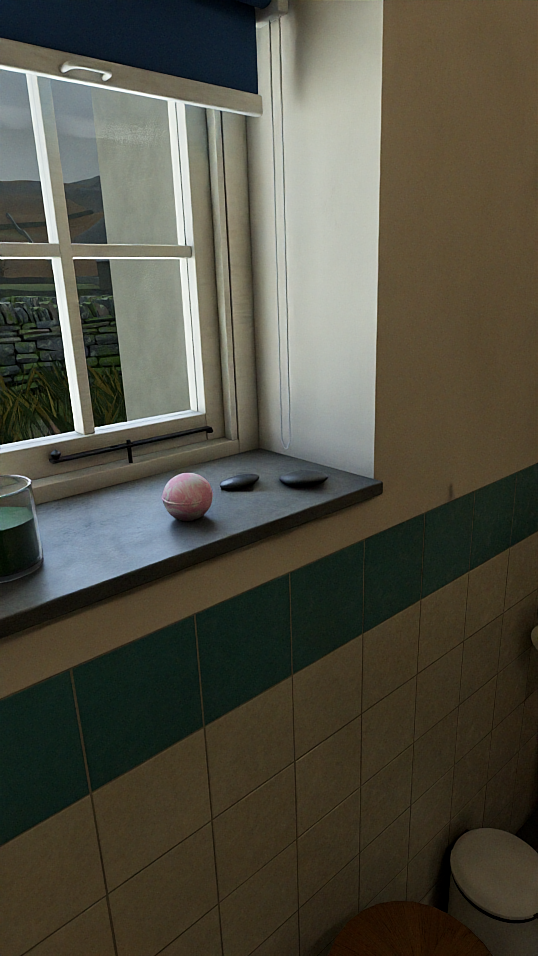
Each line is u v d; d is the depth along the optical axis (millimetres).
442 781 1244
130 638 651
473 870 1230
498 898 1178
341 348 865
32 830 619
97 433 881
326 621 871
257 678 798
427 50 760
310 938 1029
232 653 757
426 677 1104
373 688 993
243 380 1007
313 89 799
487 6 819
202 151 893
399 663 1030
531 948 1202
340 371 876
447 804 1285
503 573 1225
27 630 571
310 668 869
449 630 1124
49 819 630
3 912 617
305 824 946
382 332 819
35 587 585
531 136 957
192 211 903
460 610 1136
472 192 885
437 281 875
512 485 1168
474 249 920
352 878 1081
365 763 1026
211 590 714
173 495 714
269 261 938
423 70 763
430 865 1294
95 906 697
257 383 1028
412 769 1146
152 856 740
